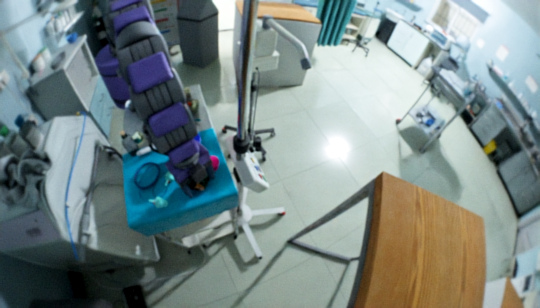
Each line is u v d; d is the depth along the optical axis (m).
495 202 1.593
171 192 0.482
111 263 0.565
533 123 1.178
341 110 2.030
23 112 0.540
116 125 1.493
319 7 1.859
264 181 0.628
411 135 2.016
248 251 1.110
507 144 1.740
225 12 3.498
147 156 0.531
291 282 1.022
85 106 0.982
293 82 2.110
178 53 2.301
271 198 1.347
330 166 1.577
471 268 0.252
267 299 0.942
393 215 0.333
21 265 0.257
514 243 1.134
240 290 0.956
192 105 0.637
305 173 1.505
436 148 1.978
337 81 2.375
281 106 1.914
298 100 2.009
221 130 1.634
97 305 0.325
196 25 1.670
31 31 0.492
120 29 0.236
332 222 1.294
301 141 1.688
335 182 1.493
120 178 0.782
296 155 1.594
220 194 0.502
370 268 0.276
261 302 0.927
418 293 0.234
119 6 0.241
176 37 2.113
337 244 1.200
